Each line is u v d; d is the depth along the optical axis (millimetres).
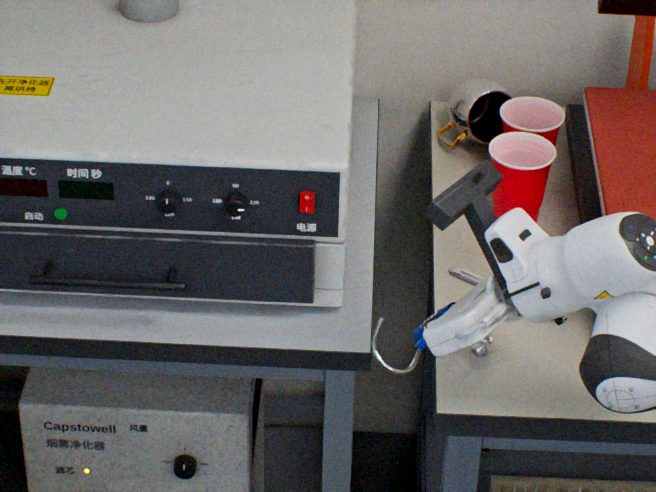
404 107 2650
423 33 2572
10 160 2033
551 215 2361
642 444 2066
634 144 2205
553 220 2351
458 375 2065
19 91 2145
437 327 1866
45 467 2428
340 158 2031
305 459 2926
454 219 1860
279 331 2128
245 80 2182
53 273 2110
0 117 2091
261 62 2223
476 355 2088
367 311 2167
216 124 2089
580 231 1799
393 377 2973
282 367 2116
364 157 2474
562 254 1804
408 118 2661
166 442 2388
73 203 2066
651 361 1753
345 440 2224
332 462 2248
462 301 1925
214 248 2077
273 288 2109
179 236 2078
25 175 2045
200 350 2106
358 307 2174
